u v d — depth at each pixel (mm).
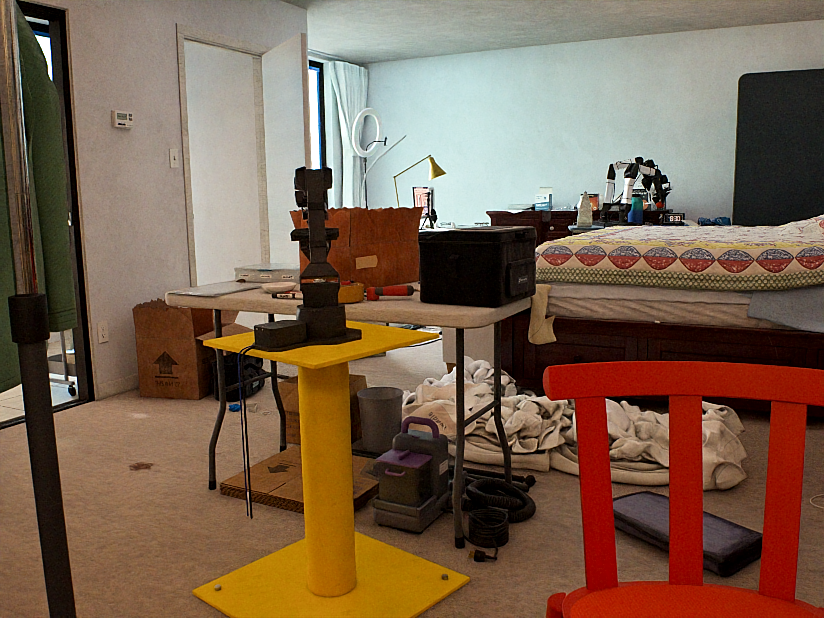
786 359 3191
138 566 2122
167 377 3886
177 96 4312
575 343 3618
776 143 5876
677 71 6401
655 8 5506
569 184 6987
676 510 1185
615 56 6621
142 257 4145
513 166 7211
